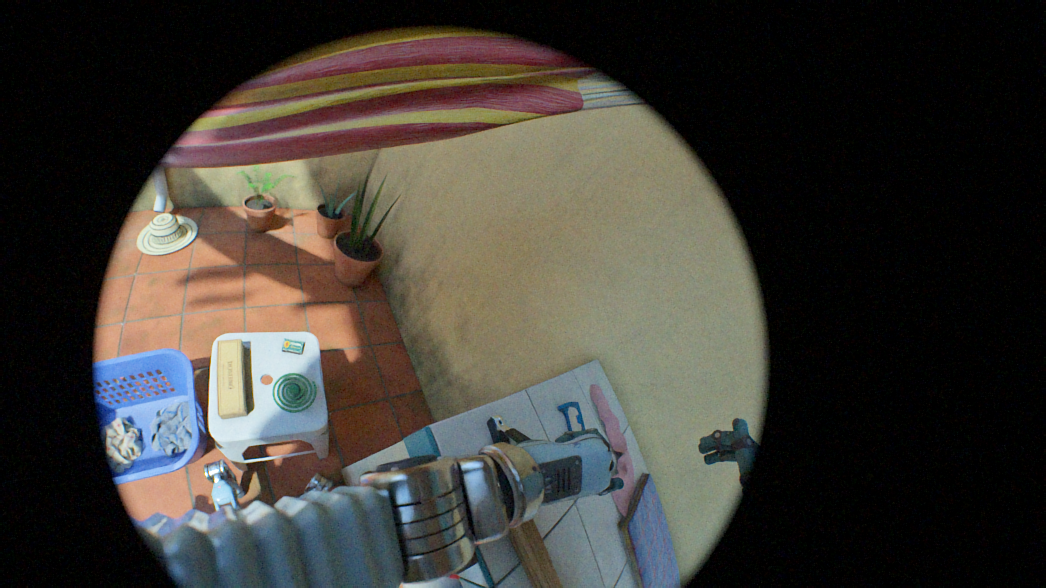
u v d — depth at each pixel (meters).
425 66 0.221
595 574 0.258
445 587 0.654
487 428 0.286
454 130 0.232
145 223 0.837
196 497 0.609
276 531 0.069
